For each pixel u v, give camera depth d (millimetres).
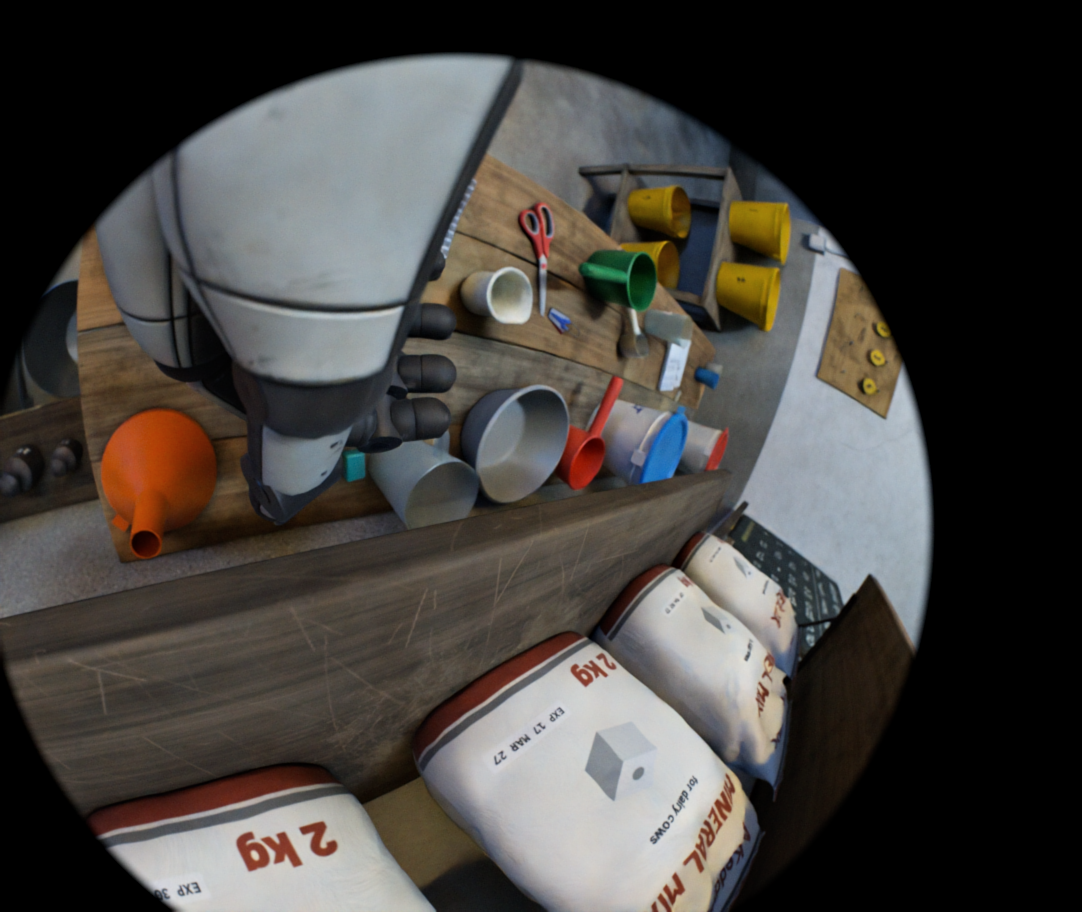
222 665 73
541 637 202
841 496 880
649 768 134
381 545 107
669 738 148
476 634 145
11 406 370
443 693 162
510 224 407
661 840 99
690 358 1011
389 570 98
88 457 377
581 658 193
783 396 1025
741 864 97
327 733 121
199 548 416
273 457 71
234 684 78
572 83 699
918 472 533
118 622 56
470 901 161
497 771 135
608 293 534
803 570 829
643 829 104
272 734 100
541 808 119
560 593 179
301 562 92
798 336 876
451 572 110
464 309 464
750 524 1062
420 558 106
